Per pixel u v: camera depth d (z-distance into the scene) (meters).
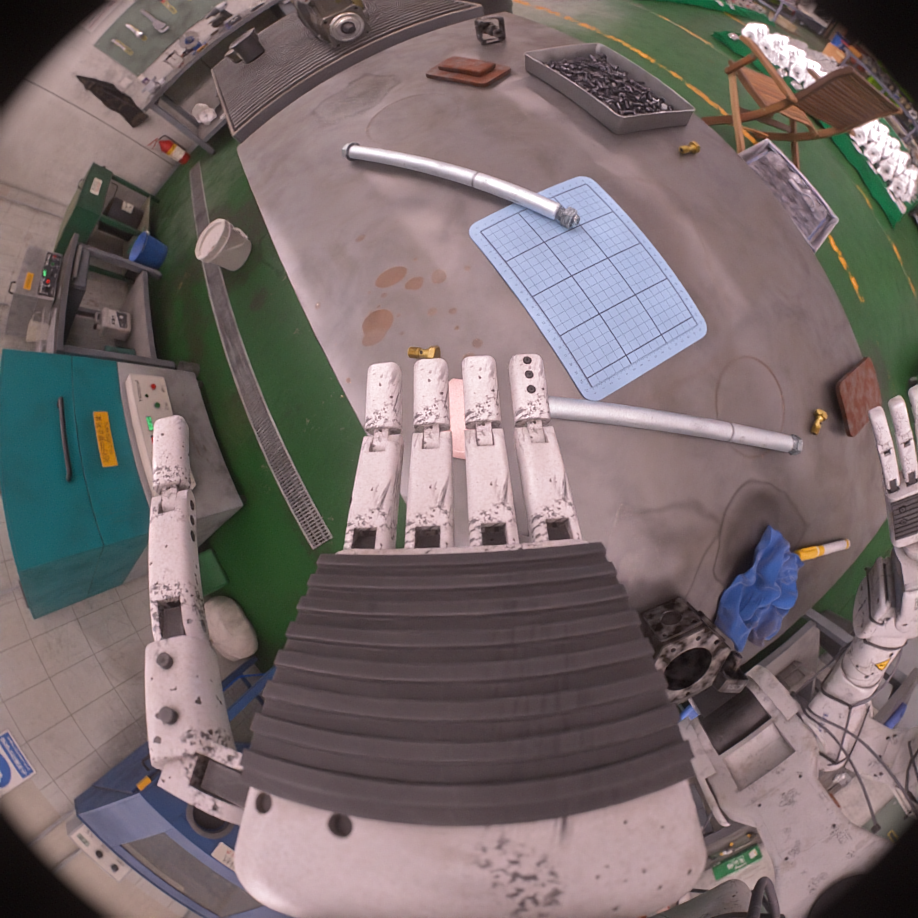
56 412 0.498
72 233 0.681
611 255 0.258
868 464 0.203
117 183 1.001
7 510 0.255
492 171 0.270
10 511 0.265
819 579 0.234
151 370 1.016
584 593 0.057
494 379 0.117
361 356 0.315
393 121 0.279
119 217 1.099
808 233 0.393
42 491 0.398
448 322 0.297
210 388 1.364
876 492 0.199
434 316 0.298
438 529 0.094
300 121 0.302
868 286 0.623
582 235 0.260
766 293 0.225
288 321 1.242
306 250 0.317
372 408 0.116
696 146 0.199
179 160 1.281
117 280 1.434
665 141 0.220
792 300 0.216
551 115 0.244
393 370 0.119
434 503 0.096
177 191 1.384
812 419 0.227
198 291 1.350
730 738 0.272
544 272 0.272
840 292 0.714
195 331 1.368
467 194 0.278
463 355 0.297
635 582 0.287
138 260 1.212
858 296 0.669
